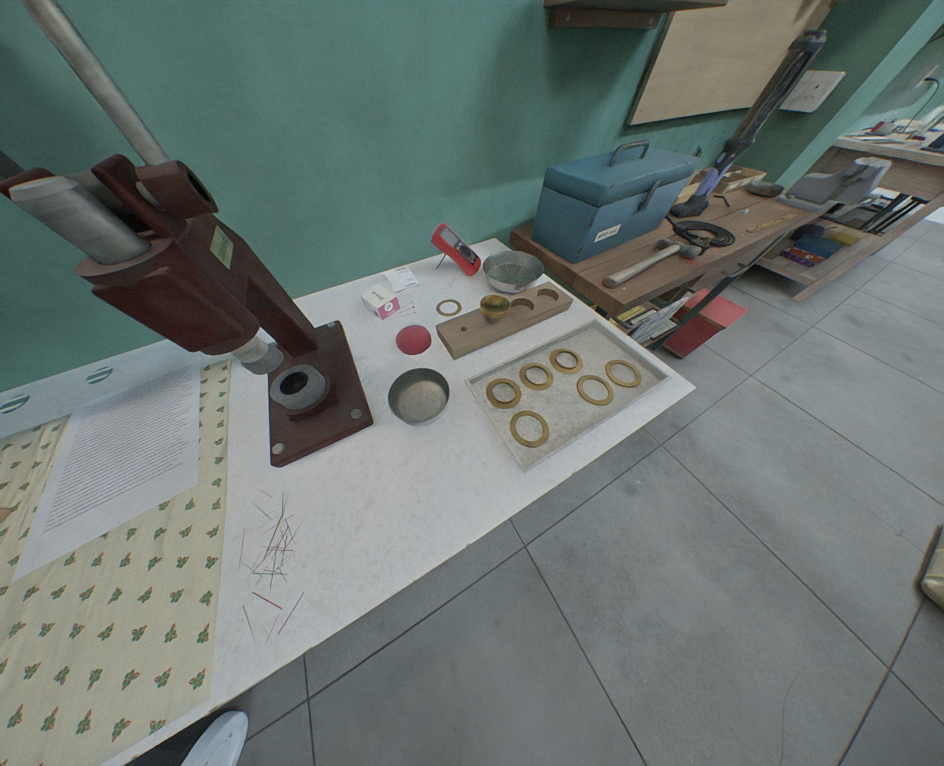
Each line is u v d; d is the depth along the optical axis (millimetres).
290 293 536
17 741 185
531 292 479
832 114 696
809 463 1038
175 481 311
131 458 332
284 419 338
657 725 645
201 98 299
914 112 1644
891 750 583
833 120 711
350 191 448
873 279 1819
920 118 1828
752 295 1752
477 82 415
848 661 688
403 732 661
